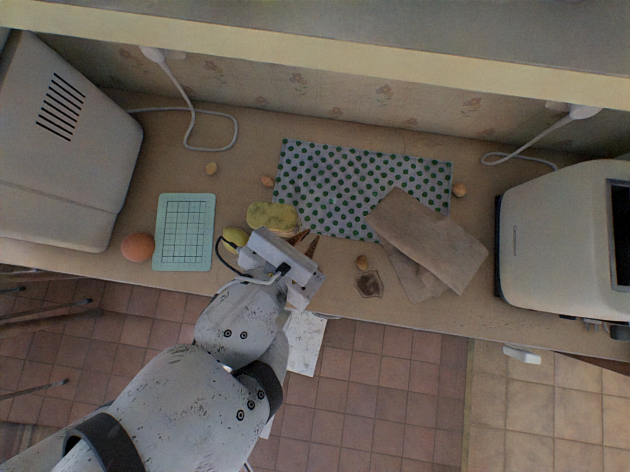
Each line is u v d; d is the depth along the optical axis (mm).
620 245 352
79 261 521
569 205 368
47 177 376
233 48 143
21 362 1301
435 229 489
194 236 525
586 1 132
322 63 144
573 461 1228
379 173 547
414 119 529
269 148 558
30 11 139
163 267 515
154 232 530
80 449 147
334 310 505
